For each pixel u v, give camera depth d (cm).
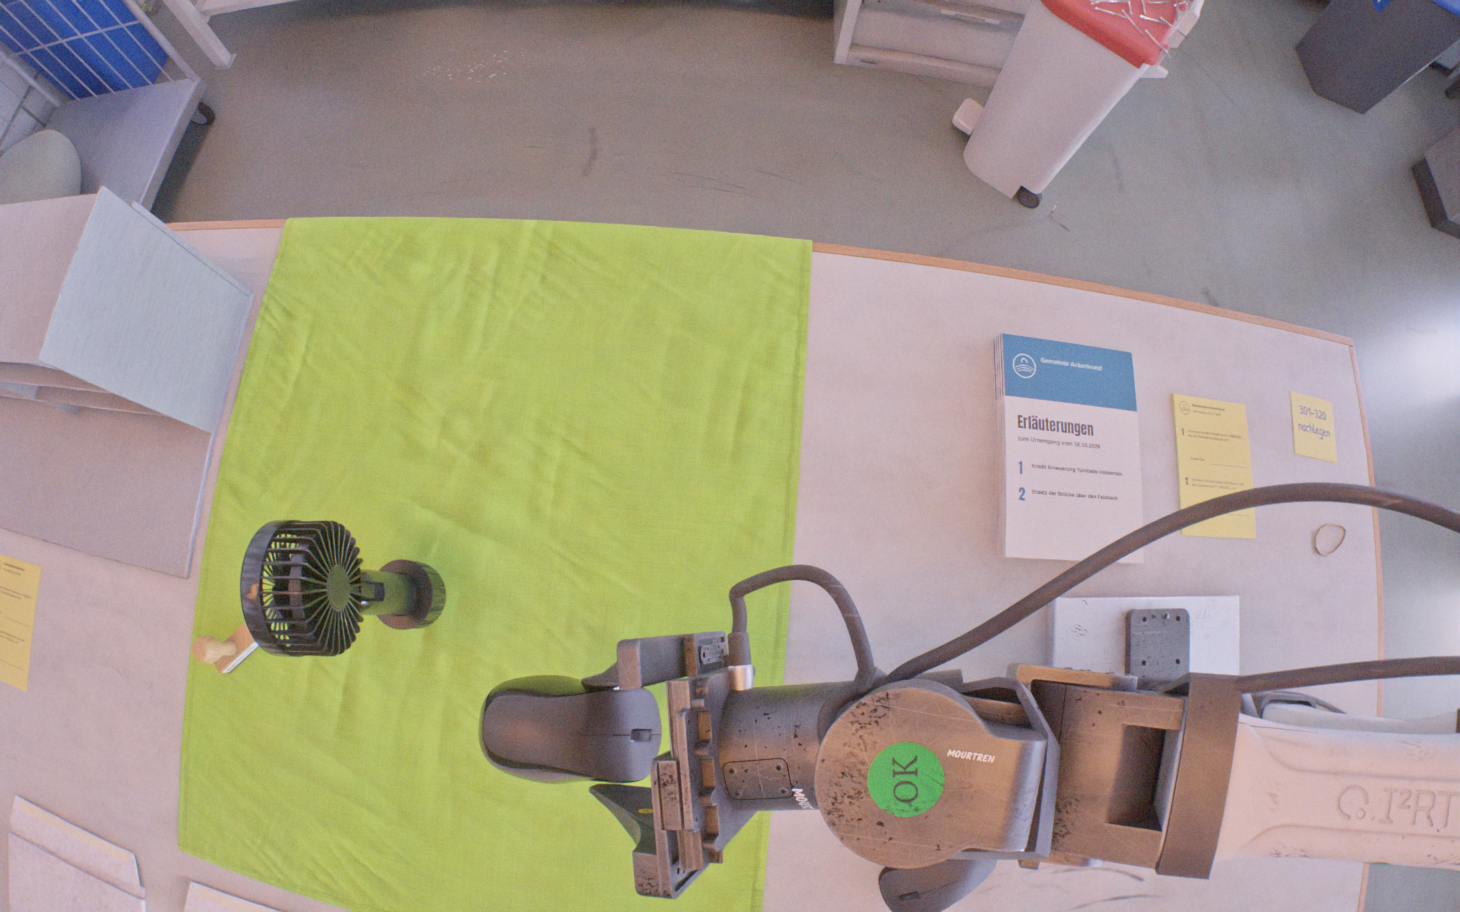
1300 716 31.0
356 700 53.2
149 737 51.2
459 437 59.2
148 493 56.6
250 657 53.6
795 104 158.4
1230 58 171.8
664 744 52.9
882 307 62.9
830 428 59.9
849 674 54.6
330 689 53.3
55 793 48.7
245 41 167.7
